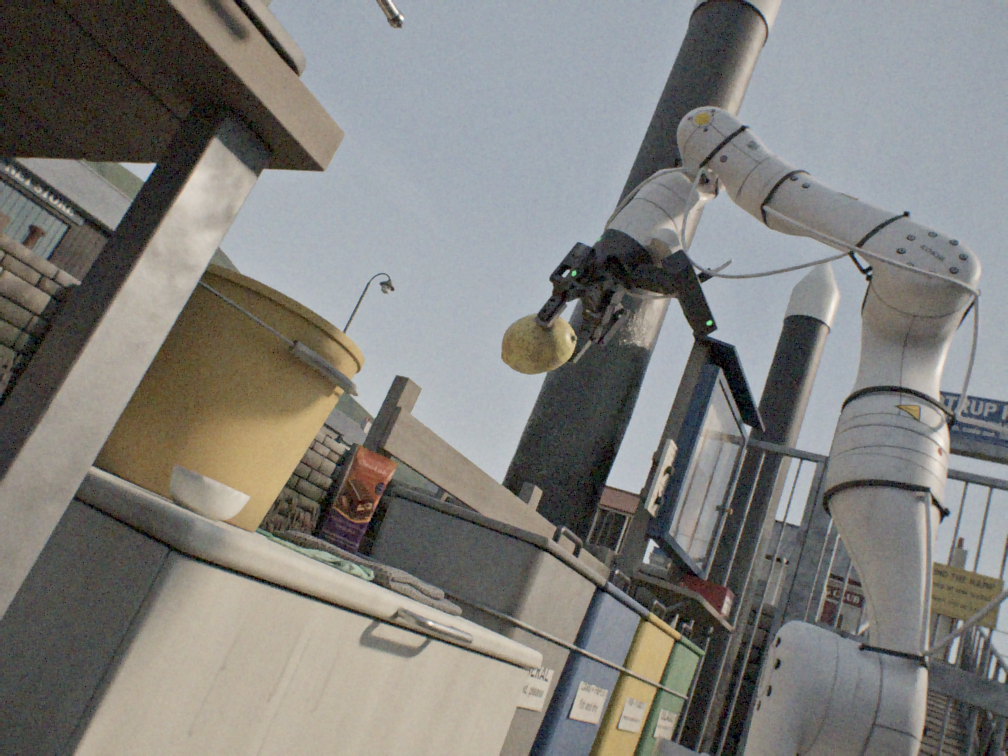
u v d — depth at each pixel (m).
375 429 1.629
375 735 0.868
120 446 0.799
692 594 2.801
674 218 0.894
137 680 0.590
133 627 0.587
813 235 0.783
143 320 0.525
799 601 3.469
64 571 0.651
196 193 0.542
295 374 0.852
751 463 6.407
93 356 0.500
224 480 0.816
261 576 0.668
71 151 0.777
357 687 0.824
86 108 0.660
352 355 0.917
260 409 0.831
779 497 6.327
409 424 1.655
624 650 1.875
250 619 0.677
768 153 0.867
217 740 0.670
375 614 0.814
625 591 1.878
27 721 0.591
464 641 0.897
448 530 1.486
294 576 0.697
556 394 3.139
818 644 0.544
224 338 0.818
